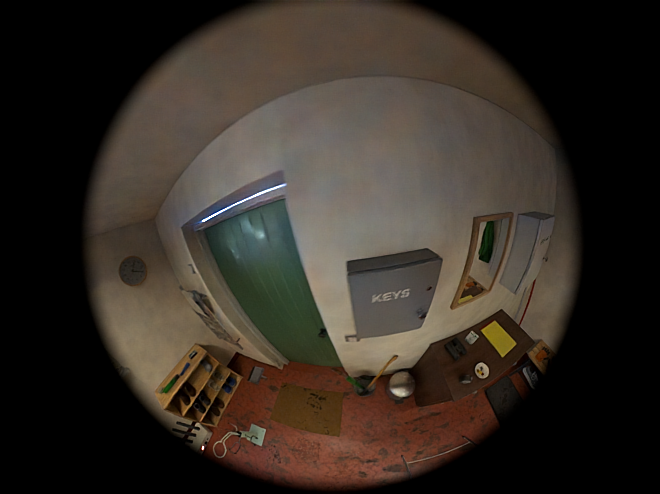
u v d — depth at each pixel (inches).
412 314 13.73
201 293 27.07
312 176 13.06
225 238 24.77
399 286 12.35
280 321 32.47
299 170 12.95
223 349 39.48
